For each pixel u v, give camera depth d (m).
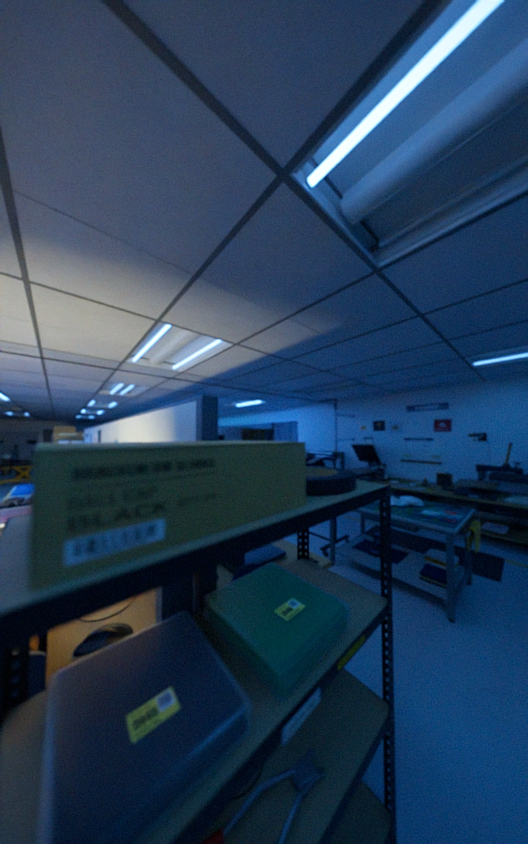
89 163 0.684
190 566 0.346
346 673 0.894
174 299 1.357
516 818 0.816
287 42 0.474
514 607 1.820
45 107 0.567
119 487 0.311
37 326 1.686
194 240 0.952
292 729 0.464
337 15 0.443
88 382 3.447
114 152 0.657
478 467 3.232
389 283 1.218
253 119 0.589
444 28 0.504
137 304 1.413
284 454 0.529
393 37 0.467
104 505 0.300
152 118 0.587
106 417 9.722
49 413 8.041
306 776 0.610
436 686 1.246
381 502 0.825
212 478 0.405
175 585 0.723
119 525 0.310
